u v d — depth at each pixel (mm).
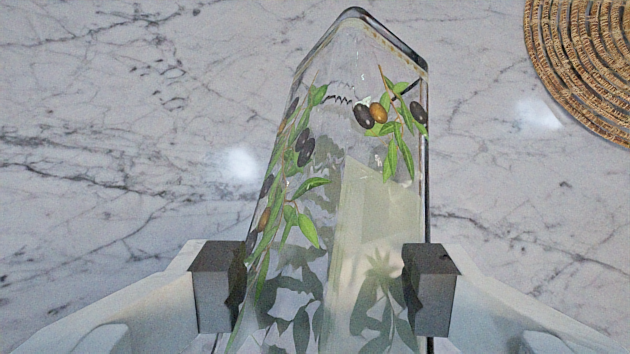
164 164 404
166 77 428
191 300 79
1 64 418
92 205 389
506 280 398
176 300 75
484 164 428
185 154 408
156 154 406
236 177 405
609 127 434
